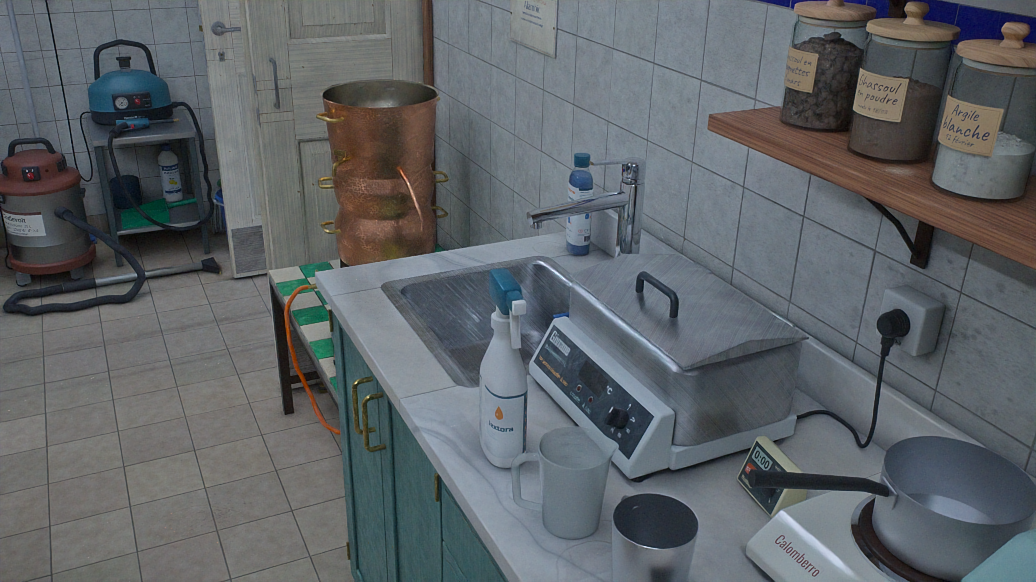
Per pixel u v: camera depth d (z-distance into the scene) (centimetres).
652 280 133.5
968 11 112.0
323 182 285.1
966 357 121.0
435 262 191.5
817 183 140.3
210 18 341.6
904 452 109.4
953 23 114.2
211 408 299.0
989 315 116.8
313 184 284.3
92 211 422.0
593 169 201.6
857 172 106.4
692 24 161.3
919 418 127.1
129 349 332.3
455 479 125.7
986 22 110.1
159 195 432.4
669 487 125.2
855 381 137.1
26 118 395.0
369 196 240.1
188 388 309.5
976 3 110.9
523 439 126.9
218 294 374.6
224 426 289.9
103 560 234.8
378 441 171.4
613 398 130.2
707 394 122.9
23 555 235.6
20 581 227.3
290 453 277.9
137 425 289.2
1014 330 113.9
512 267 190.4
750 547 110.4
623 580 101.6
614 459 127.3
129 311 359.1
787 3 139.6
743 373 124.3
